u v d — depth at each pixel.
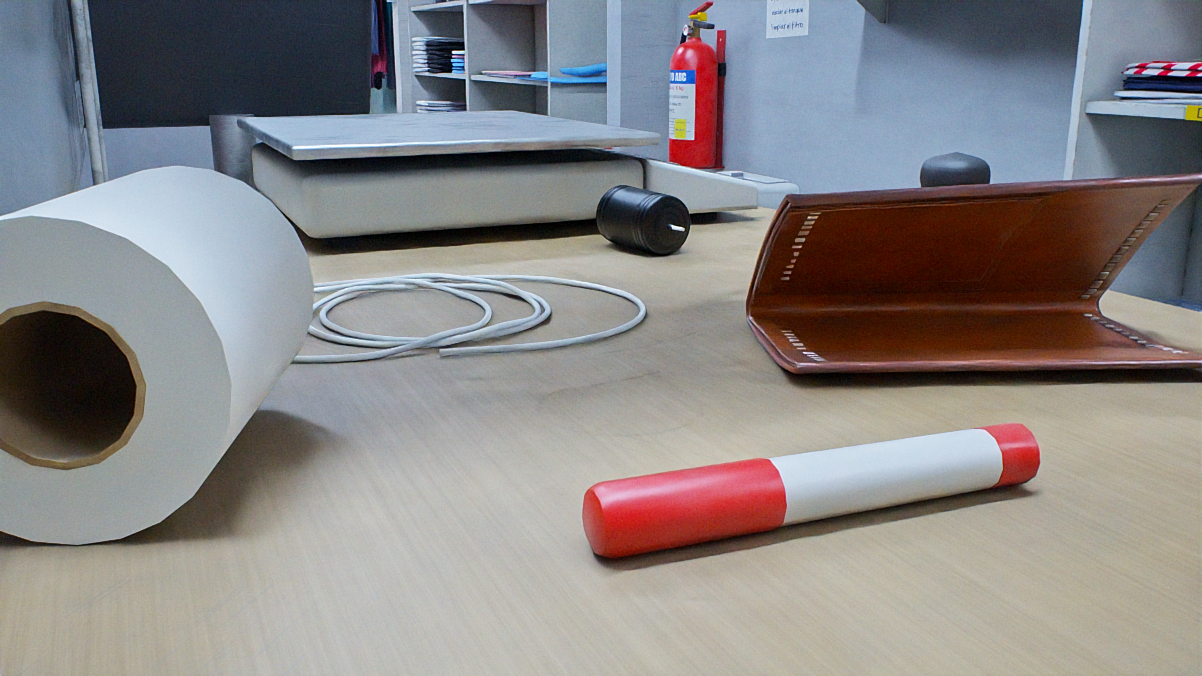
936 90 2.506
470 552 0.254
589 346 0.429
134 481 0.254
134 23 0.864
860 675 0.204
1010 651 0.212
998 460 0.280
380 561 0.249
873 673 0.205
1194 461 0.309
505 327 0.442
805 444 0.323
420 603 0.231
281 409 0.354
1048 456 0.313
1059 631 0.219
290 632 0.219
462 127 0.724
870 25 2.697
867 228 0.407
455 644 0.215
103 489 0.254
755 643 0.215
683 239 0.617
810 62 2.944
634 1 3.526
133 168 1.593
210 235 0.277
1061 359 0.379
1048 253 0.436
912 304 0.465
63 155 0.534
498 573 0.244
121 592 0.235
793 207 0.387
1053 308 0.468
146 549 0.256
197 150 1.619
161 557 0.252
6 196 0.520
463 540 0.260
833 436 0.329
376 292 0.524
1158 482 0.294
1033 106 2.247
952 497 0.285
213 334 0.246
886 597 0.233
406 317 0.475
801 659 0.209
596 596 0.233
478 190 0.651
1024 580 0.240
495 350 0.417
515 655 0.211
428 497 0.285
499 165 0.660
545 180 0.667
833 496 0.262
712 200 0.719
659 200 0.602
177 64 0.894
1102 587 0.237
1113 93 1.777
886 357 0.389
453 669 0.206
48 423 0.267
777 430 0.335
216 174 0.334
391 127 0.725
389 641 0.216
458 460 0.311
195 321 0.245
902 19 2.587
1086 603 0.230
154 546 0.257
